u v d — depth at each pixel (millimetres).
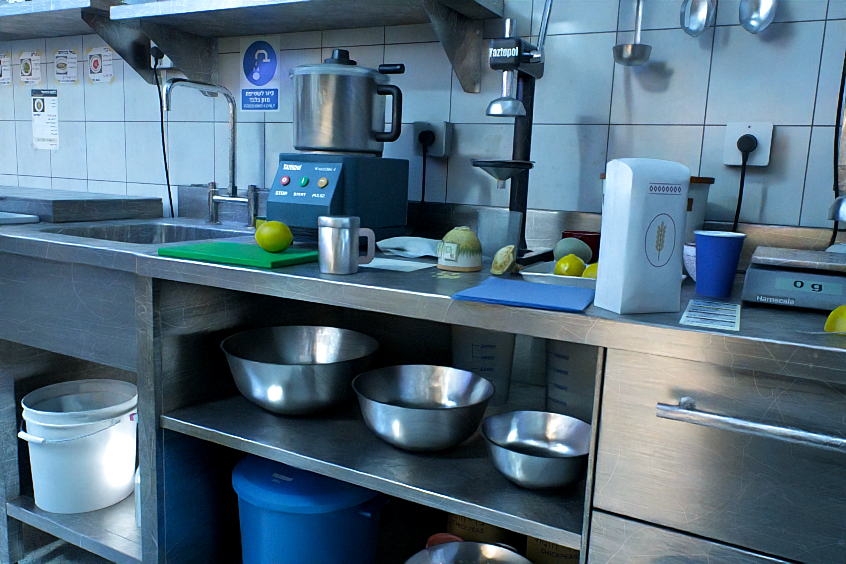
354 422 1371
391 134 1471
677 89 1462
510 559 1400
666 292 930
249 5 1614
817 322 917
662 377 885
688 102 1455
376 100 1480
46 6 1953
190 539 1484
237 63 2015
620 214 904
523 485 1087
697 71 1439
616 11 1500
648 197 892
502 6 1606
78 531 1585
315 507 1347
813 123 1353
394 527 1741
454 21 1568
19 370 1777
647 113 1496
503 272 1212
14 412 1700
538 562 1488
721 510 871
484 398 1307
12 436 1702
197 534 1501
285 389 1310
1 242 1527
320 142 1453
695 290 1147
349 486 1406
